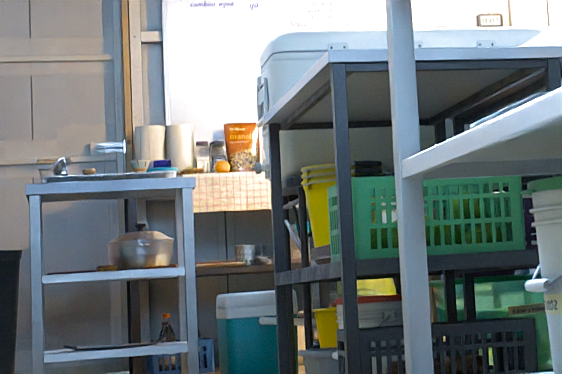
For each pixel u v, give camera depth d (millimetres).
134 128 7022
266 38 7262
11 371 4078
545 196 2147
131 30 7090
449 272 4678
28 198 5420
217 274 6994
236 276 7103
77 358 5151
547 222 2134
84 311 6895
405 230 2335
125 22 7084
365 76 3729
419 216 2345
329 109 4342
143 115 7093
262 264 6723
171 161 6907
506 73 3844
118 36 7112
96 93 7066
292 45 4729
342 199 3429
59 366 6825
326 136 4717
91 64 7080
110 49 7117
